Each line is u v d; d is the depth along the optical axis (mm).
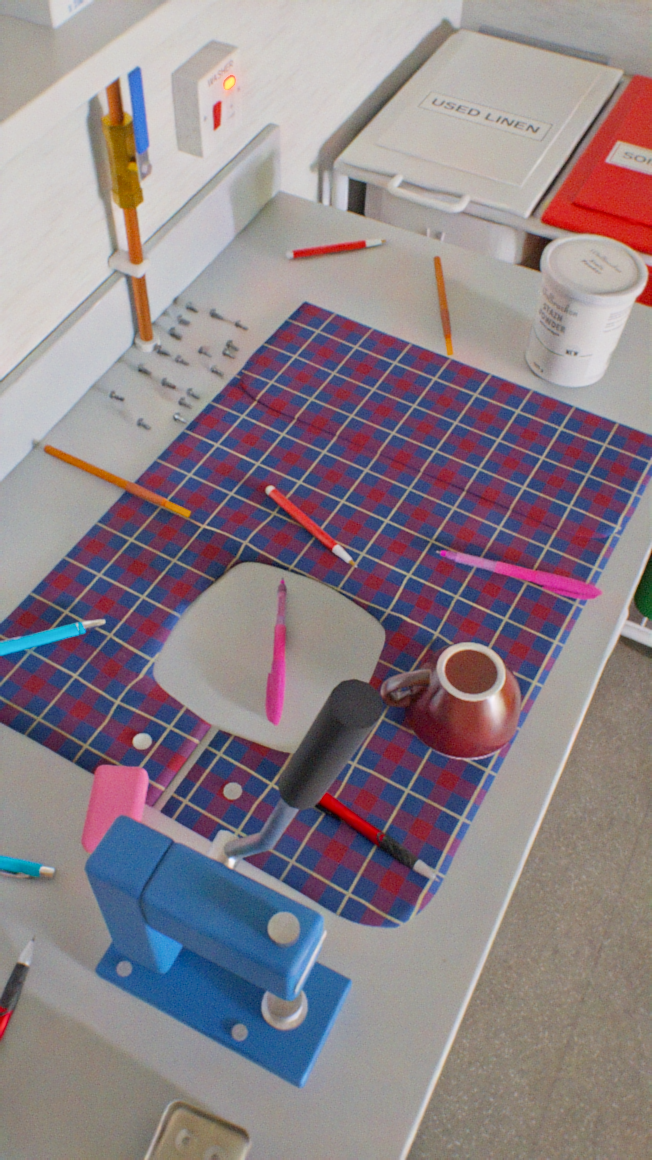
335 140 1523
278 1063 718
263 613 965
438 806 850
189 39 1087
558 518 1039
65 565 989
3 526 1019
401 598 977
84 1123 704
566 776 1872
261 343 1195
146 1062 728
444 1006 757
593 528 1032
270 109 1306
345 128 1539
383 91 1618
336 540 1017
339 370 1165
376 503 1049
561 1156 1503
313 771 492
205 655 935
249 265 1283
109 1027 742
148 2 657
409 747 882
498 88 1572
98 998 753
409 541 1020
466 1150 1504
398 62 1628
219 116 1127
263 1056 720
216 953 635
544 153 1468
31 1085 717
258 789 854
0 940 777
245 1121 708
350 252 1305
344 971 770
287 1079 715
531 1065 1576
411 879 811
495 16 1778
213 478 1062
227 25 1143
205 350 1185
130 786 829
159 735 882
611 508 1049
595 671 937
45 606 959
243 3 1156
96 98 985
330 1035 743
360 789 857
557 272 1080
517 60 1626
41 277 1012
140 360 1172
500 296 1260
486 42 1669
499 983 1648
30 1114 706
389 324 1222
